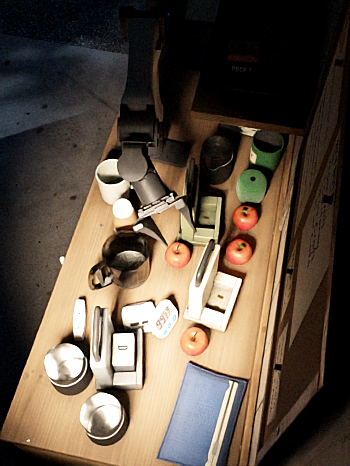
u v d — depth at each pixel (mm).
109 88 2824
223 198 1417
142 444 1120
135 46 1085
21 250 2356
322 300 481
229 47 1081
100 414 1147
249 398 1107
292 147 1424
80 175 2553
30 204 2472
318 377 402
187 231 1287
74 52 2951
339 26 748
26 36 3015
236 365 1200
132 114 1066
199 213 1370
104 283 1279
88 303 1271
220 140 1398
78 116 2730
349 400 378
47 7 3132
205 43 1700
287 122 1099
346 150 480
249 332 1238
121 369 1133
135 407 1155
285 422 527
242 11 1255
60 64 2906
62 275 1306
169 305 1220
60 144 2642
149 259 1328
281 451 604
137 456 1108
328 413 436
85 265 1320
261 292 1286
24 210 2456
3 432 1131
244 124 1114
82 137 2665
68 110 2749
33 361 1203
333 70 736
